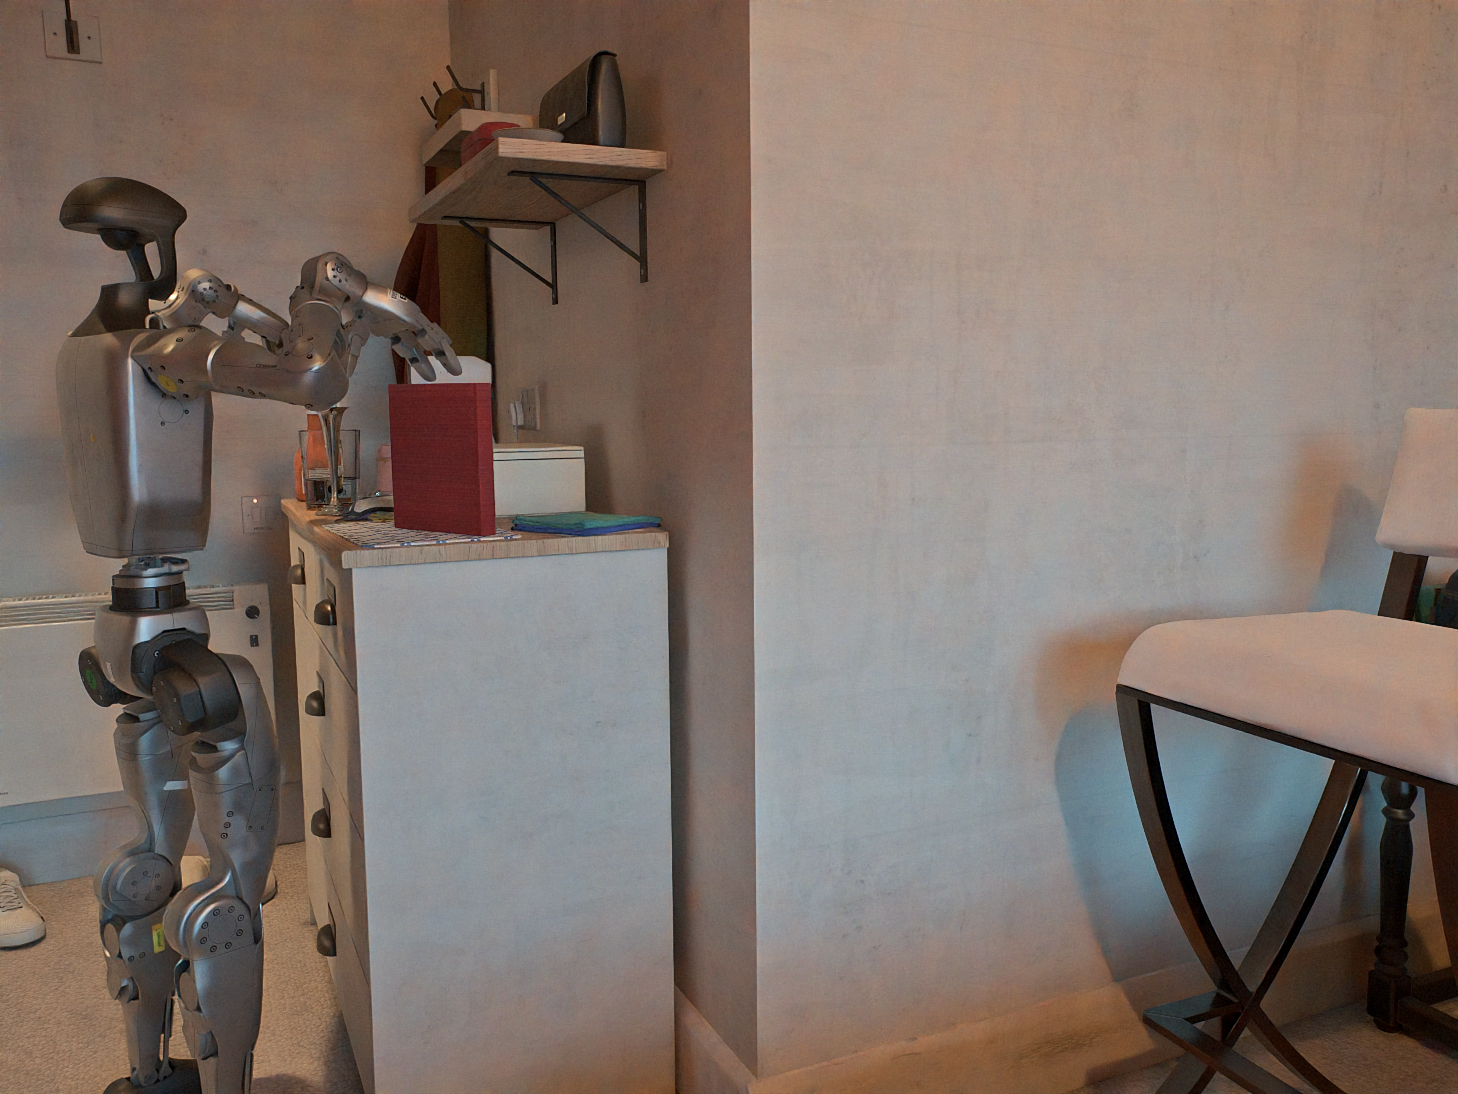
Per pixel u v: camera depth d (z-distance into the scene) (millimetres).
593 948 1730
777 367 1500
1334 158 1872
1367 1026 2004
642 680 1718
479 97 2547
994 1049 1747
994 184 1609
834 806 1606
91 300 2580
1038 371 1674
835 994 1639
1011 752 1726
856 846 1628
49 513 2589
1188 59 1727
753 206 1463
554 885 1694
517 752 1649
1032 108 1622
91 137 2549
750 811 1569
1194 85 1737
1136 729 1513
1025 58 1609
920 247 1571
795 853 1588
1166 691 1444
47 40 2485
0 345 2520
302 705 2292
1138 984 1867
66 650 2550
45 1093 1847
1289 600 1936
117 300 1550
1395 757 1175
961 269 1602
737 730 1591
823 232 1508
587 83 1695
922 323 1584
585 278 2047
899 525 1603
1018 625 1707
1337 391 1931
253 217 2696
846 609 1582
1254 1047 1939
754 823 1560
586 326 2058
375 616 1548
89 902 2539
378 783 1573
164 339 1488
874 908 1652
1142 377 1756
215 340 1465
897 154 1541
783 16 1453
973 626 1673
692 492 1681
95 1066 1918
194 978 1567
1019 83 1609
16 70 2483
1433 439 1643
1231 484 1855
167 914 1595
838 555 1567
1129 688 1510
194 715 1530
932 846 1683
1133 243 1722
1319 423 1922
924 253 1574
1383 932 1973
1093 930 1830
